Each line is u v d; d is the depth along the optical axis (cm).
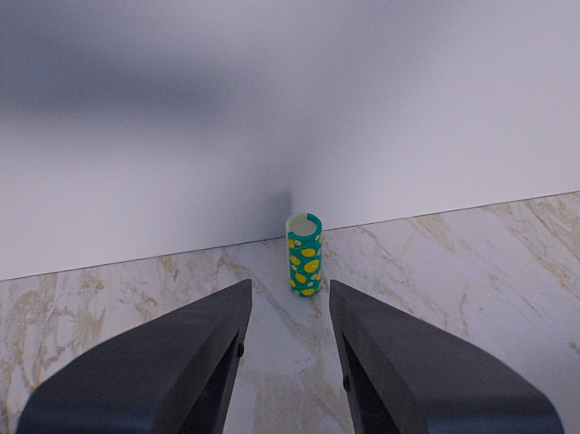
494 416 6.8
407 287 36.5
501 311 34.8
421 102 33.1
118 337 9.2
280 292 36.7
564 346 32.7
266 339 33.9
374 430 10.5
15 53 26.1
